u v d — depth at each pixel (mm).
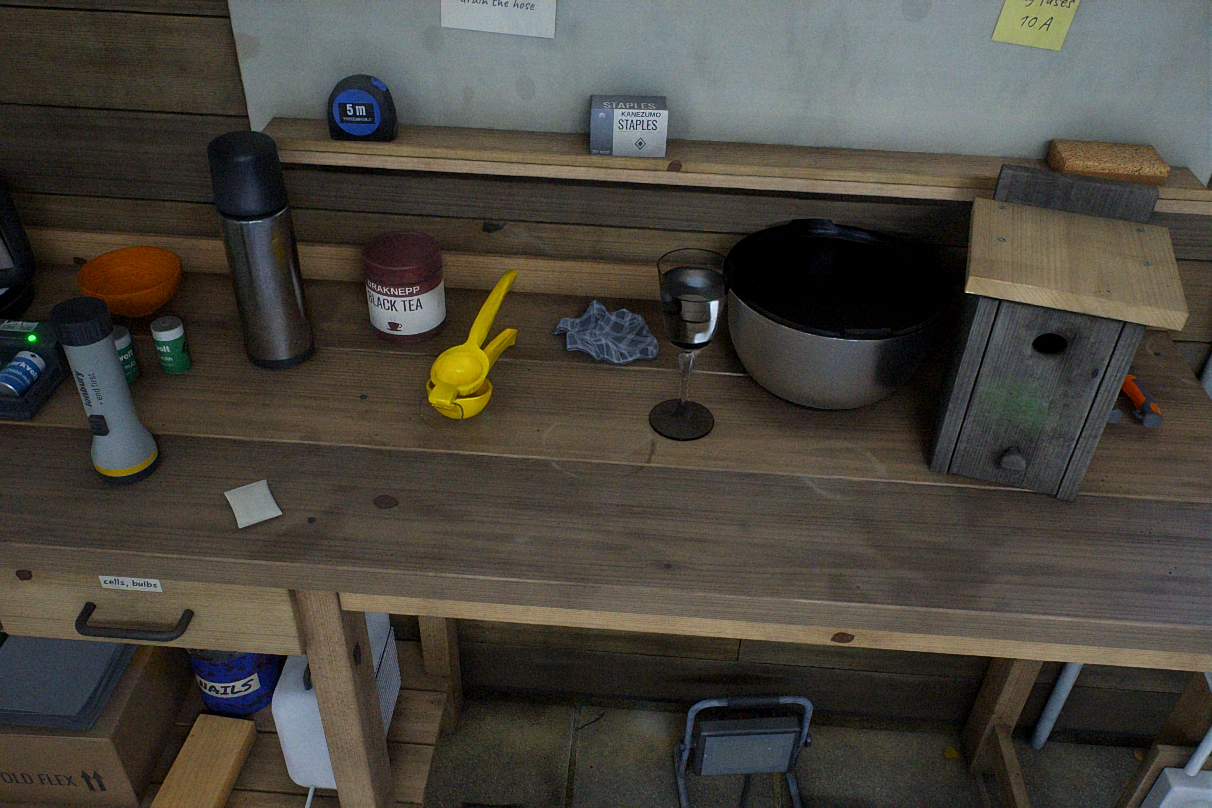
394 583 964
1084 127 1160
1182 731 1125
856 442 1124
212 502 1020
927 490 1065
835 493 1058
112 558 970
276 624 1034
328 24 1147
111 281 1299
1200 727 1090
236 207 1071
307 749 1478
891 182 1119
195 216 1334
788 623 961
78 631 1007
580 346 1233
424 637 1682
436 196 1294
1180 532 1027
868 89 1151
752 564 975
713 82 1158
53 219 1351
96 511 1006
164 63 1213
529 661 1835
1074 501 1059
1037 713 1828
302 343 1196
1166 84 1125
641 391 1187
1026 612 937
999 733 1704
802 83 1151
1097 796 1777
